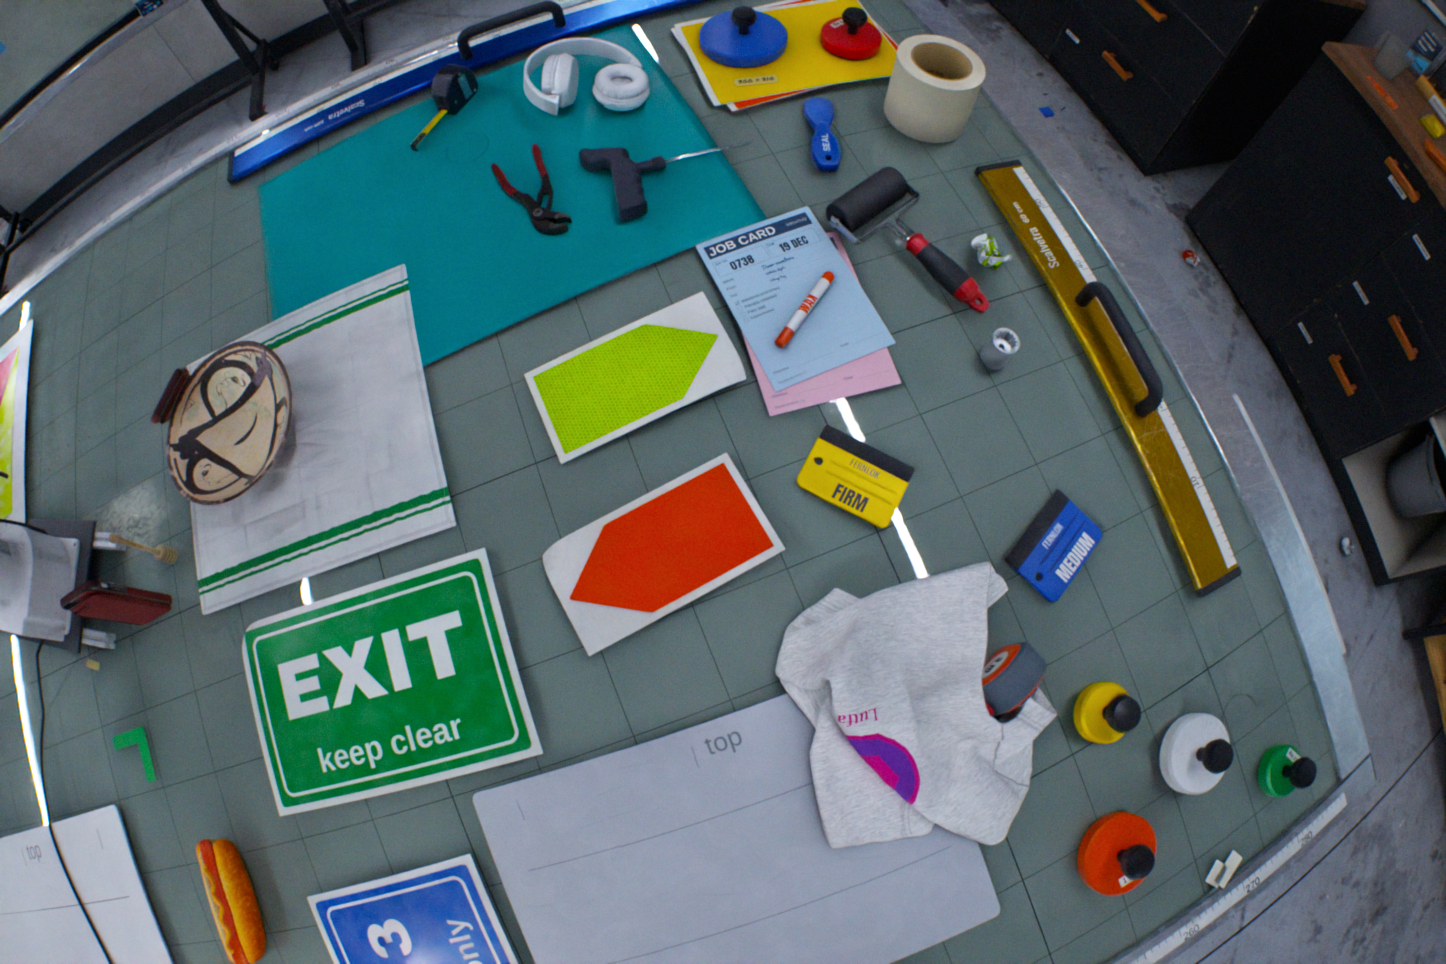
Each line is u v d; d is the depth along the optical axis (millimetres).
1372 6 1078
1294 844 551
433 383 719
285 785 578
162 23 1654
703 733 607
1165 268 1789
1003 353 669
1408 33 1006
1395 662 1438
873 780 586
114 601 543
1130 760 602
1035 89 1993
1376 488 1520
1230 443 684
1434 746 1348
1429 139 928
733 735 606
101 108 1793
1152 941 535
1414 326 1131
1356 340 1346
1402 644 1452
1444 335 1042
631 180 744
